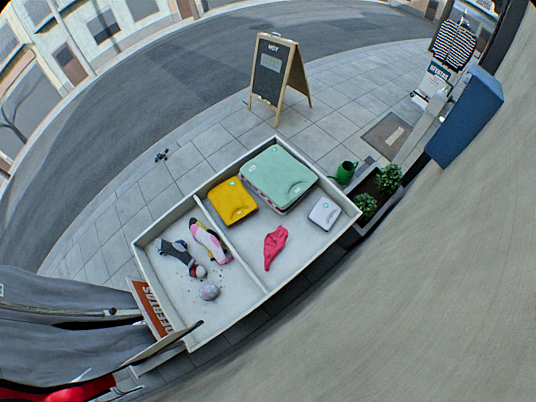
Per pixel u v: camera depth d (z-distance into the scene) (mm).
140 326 706
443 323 101
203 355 1243
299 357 288
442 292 136
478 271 103
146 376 1135
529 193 71
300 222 878
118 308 646
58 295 379
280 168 894
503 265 75
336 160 1849
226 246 858
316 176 869
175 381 1025
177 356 1235
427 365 79
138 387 1070
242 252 843
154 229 847
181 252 776
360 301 328
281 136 2013
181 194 1825
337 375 158
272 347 491
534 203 61
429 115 847
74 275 1538
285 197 838
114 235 1707
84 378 253
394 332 154
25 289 243
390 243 511
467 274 116
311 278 1448
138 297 729
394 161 1345
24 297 224
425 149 558
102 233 1728
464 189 252
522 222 71
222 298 769
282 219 889
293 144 1960
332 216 838
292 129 2045
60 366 207
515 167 109
